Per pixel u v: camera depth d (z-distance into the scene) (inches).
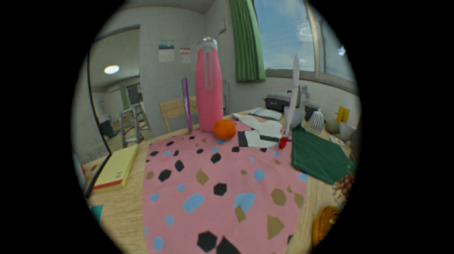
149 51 28.47
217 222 2.11
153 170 4.10
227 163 4.83
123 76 89.59
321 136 5.73
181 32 33.78
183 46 38.74
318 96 11.40
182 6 23.36
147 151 5.75
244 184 3.49
